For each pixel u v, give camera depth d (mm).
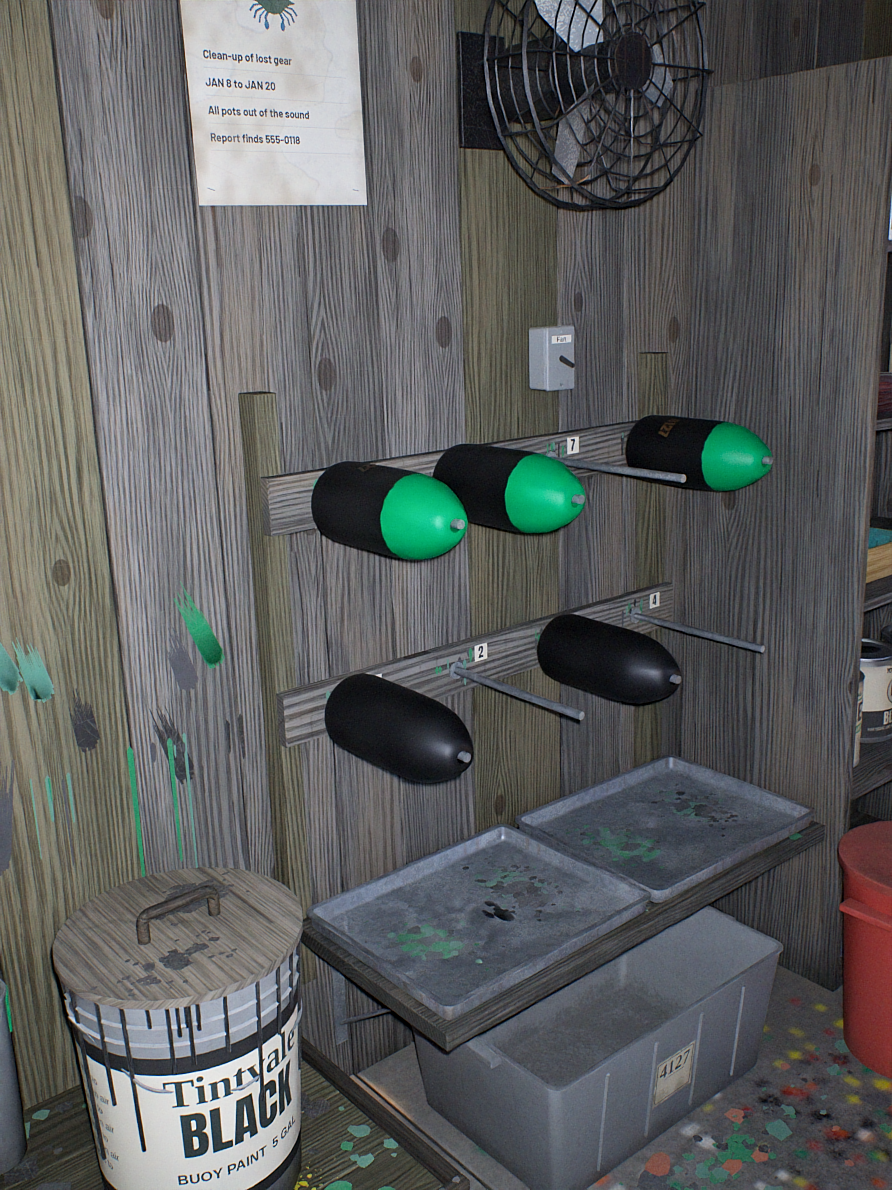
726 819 2283
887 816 3136
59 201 1557
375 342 1926
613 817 2306
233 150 1700
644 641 2033
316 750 2005
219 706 1863
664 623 2308
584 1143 1893
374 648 2045
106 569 1697
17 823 1682
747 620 2430
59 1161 1633
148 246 1647
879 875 2104
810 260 2158
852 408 2150
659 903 1997
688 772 2483
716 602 2484
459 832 2268
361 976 1830
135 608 1738
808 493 2258
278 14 1705
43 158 1534
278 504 1779
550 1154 1862
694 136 1858
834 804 2351
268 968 1410
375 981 1803
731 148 2242
